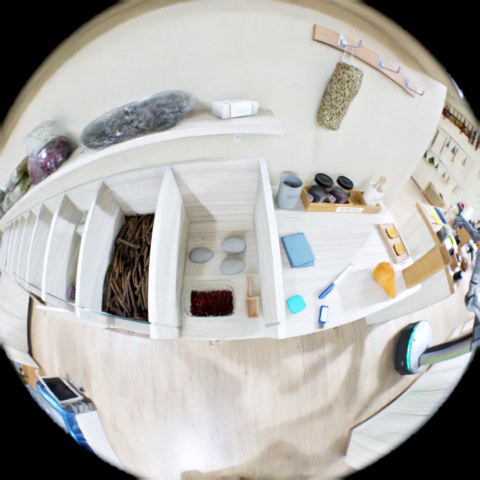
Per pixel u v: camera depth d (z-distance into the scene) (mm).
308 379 837
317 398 725
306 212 474
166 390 760
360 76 162
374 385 668
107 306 368
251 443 497
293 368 901
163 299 347
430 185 2010
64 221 412
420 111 188
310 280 359
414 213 631
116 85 198
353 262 383
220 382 846
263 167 430
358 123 325
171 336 351
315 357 936
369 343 930
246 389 818
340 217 470
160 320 311
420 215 580
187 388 795
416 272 291
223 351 985
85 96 177
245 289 517
